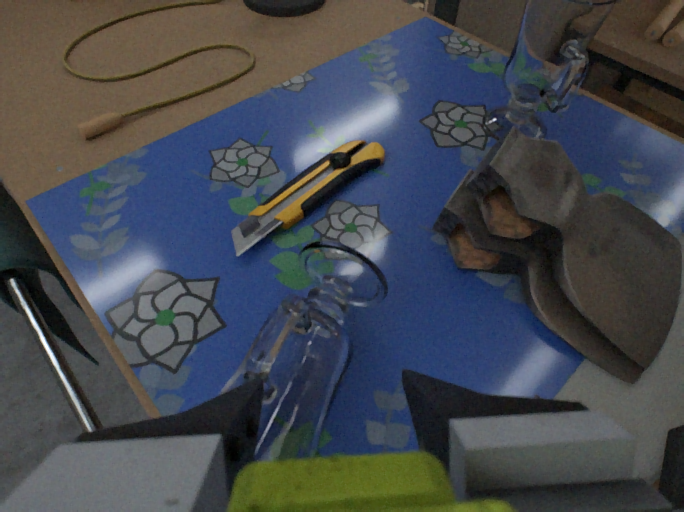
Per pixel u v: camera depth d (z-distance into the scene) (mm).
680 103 1719
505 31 794
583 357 315
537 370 308
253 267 354
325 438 277
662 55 930
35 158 429
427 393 124
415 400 138
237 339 316
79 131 437
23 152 433
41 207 387
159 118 472
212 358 307
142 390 295
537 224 324
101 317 323
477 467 89
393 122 474
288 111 480
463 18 676
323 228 381
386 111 485
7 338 1155
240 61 544
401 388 297
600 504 85
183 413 116
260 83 517
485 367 308
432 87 516
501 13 742
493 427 95
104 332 319
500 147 321
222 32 586
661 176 433
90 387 1083
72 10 612
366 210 395
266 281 346
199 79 518
